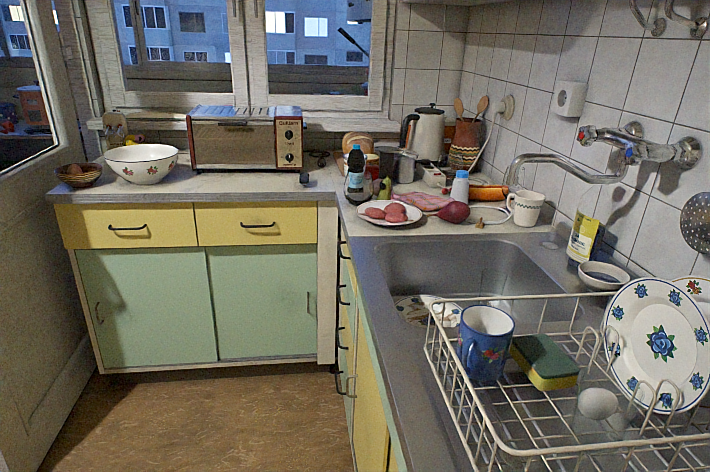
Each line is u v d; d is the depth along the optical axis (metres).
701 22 0.805
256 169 1.701
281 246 1.632
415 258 1.185
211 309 1.687
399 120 2.013
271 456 1.544
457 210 1.242
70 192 1.405
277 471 1.493
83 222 1.458
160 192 1.434
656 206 0.925
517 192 1.291
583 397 0.622
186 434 1.615
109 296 1.609
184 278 1.618
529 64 1.402
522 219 1.265
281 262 1.659
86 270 1.557
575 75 1.178
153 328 1.688
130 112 1.900
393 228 1.238
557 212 1.272
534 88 1.377
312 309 1.763
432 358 0.726
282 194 1.481
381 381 0.914
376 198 1.413
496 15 1.618
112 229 1.446
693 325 0.584
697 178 0.830
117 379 1.810
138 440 1.584
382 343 0.781
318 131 1.909
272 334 1.788
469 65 1.871
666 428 0.606
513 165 0.887
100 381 1.837
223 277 1.654
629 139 0.893
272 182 1.566
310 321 1.785
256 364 1.813
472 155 1.695
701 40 0.815
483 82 1.739
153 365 1.752
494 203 1.451
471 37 1.844
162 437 1.599
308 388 1.842
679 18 0.799
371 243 1.146
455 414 0.650
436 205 1.366
